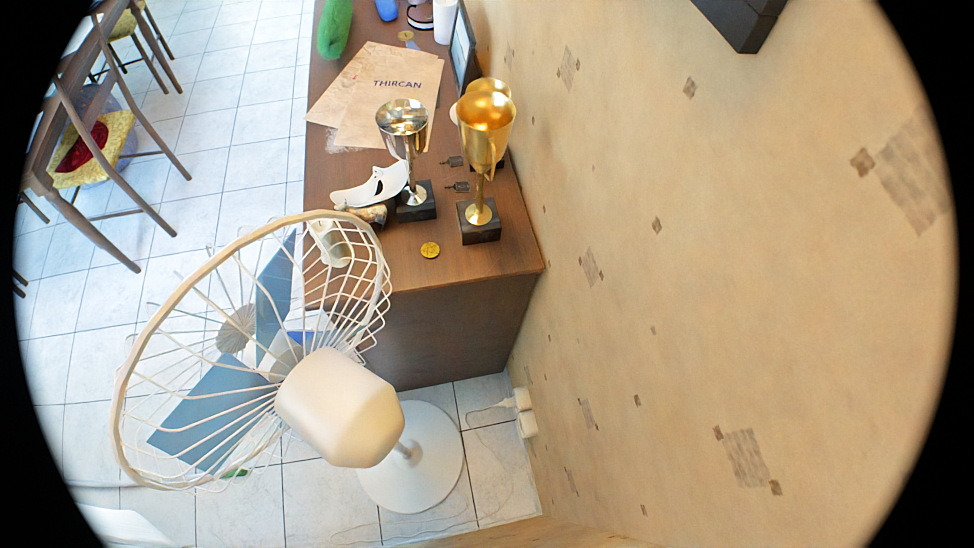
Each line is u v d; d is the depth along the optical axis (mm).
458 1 997
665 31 354
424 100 1024
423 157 935
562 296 766
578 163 601
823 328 246
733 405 344
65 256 1688
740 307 322
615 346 572
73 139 1455
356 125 970
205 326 1581
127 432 1354
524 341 1155
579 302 684
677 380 429
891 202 190
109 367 1464
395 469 1346
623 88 445
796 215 256
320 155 922
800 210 252
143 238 1761
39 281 1612
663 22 354
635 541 568
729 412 350
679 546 458
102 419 1364
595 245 587
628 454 577
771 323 291
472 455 1417
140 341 303
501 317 1050
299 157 2041
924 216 171
